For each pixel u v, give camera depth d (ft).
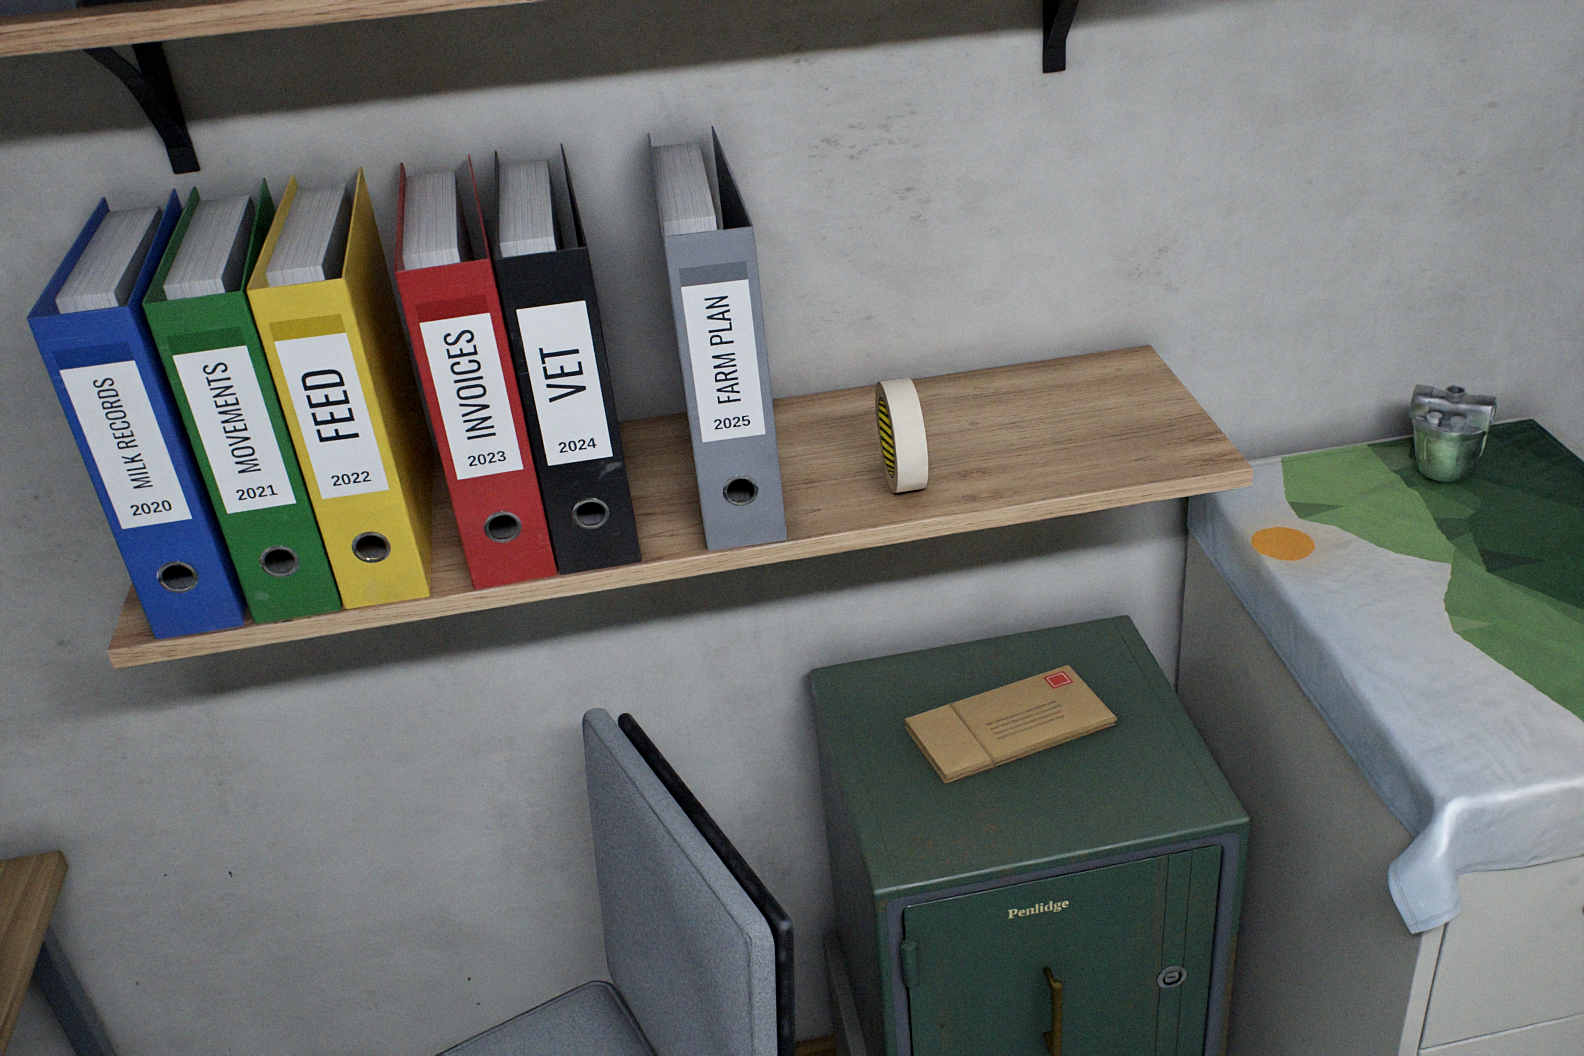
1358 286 5.900
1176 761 5.650
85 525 5.319
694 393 4.475
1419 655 5.048
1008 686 6.001
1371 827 5.010
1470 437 5.753
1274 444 6.222
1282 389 6.084
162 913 6.304
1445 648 5.071
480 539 4.578
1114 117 5.315
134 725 5.794
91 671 5.631
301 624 4.586
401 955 6.710
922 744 5.763
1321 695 5.177
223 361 4.121
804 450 5.281
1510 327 6.157
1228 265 5.728
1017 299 5.617
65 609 5.474
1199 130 5.409
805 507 4.967
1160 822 5.389
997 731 5.778
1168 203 5.537
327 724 5.976
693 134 5.035
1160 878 5.455
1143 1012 5.846
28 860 5.902
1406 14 5.340
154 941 6.375
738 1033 4.990
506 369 4.311
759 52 4.937
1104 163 5.400
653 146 5.028
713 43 4.891
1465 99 5.566
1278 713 5.642
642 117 4.969
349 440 4.320
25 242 4.772
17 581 5.377
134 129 4.663
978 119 5.215
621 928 5.895
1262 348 5.959
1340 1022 5.534
